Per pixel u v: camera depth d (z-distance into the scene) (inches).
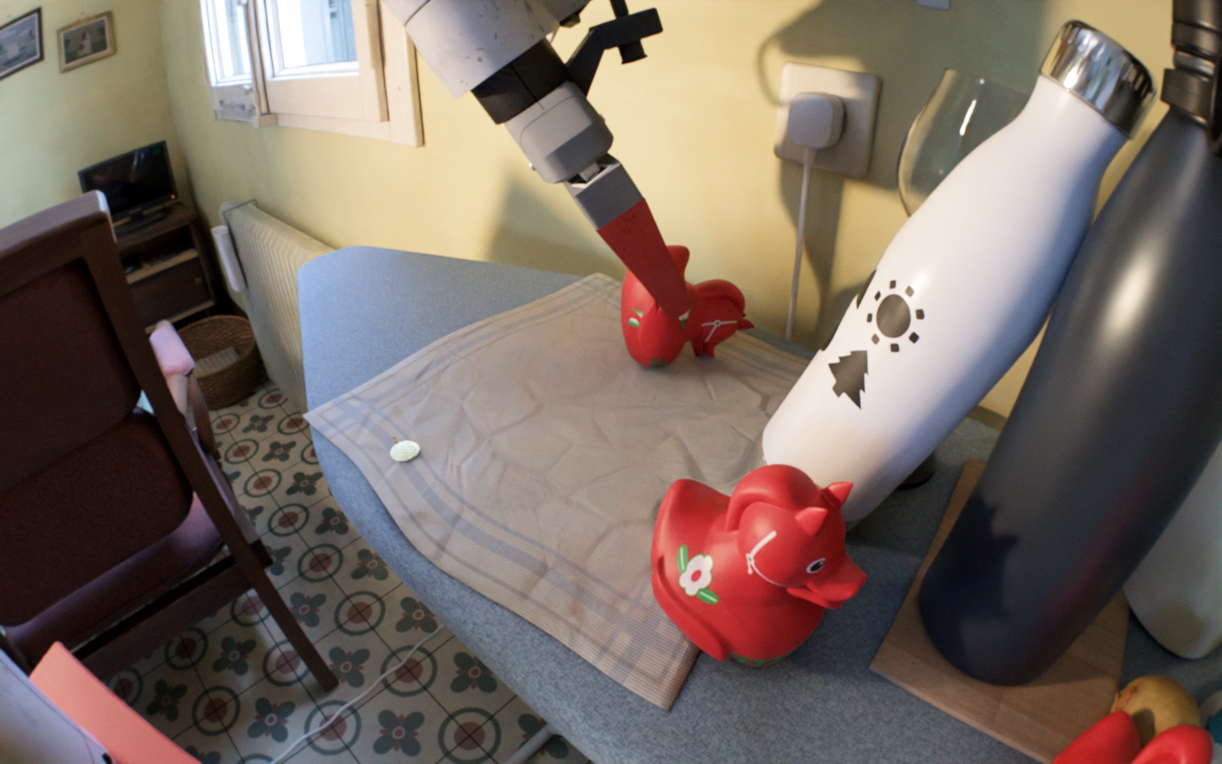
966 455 13.32
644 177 21.17
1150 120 9.35
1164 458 4.97
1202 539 7.15
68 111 60.91
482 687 41.80
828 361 9.39
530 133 11.11
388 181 34.18
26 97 53.29
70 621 25.83
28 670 22.47
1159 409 4.83
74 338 19.44
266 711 37.93
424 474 12.76
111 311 20.15
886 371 8.26
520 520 11.70
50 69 54.78
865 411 8.73
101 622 27.55
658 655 9.18
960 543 8.33
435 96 27.38
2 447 18.64
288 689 39.87
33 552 22.08
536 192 25.53
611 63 19.69
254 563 35.48
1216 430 4.56
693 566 8.76
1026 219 6.28
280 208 51.11
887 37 13.22
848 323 9.03
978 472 12.55
